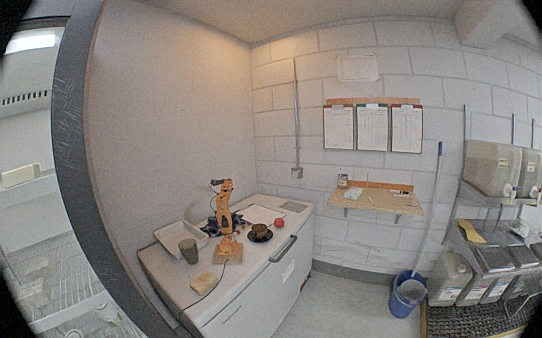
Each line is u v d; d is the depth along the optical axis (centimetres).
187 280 53.6
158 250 69.3
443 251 87.4
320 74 116.7
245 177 154.3
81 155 15.0
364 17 86.9
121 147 64.8
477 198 53.7
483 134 61.1
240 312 55.5
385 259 116.1
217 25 100.0
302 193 145.9
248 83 146.1
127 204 68.4
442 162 83.9
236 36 121.9
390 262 113.9
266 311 74.4
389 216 110.6
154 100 77.7
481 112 59.1
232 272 60.9
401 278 103.3
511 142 45.4
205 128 112.6
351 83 107.1
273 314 82.2
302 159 139.7
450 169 80.8
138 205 74.1
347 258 134.7
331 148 122.2
